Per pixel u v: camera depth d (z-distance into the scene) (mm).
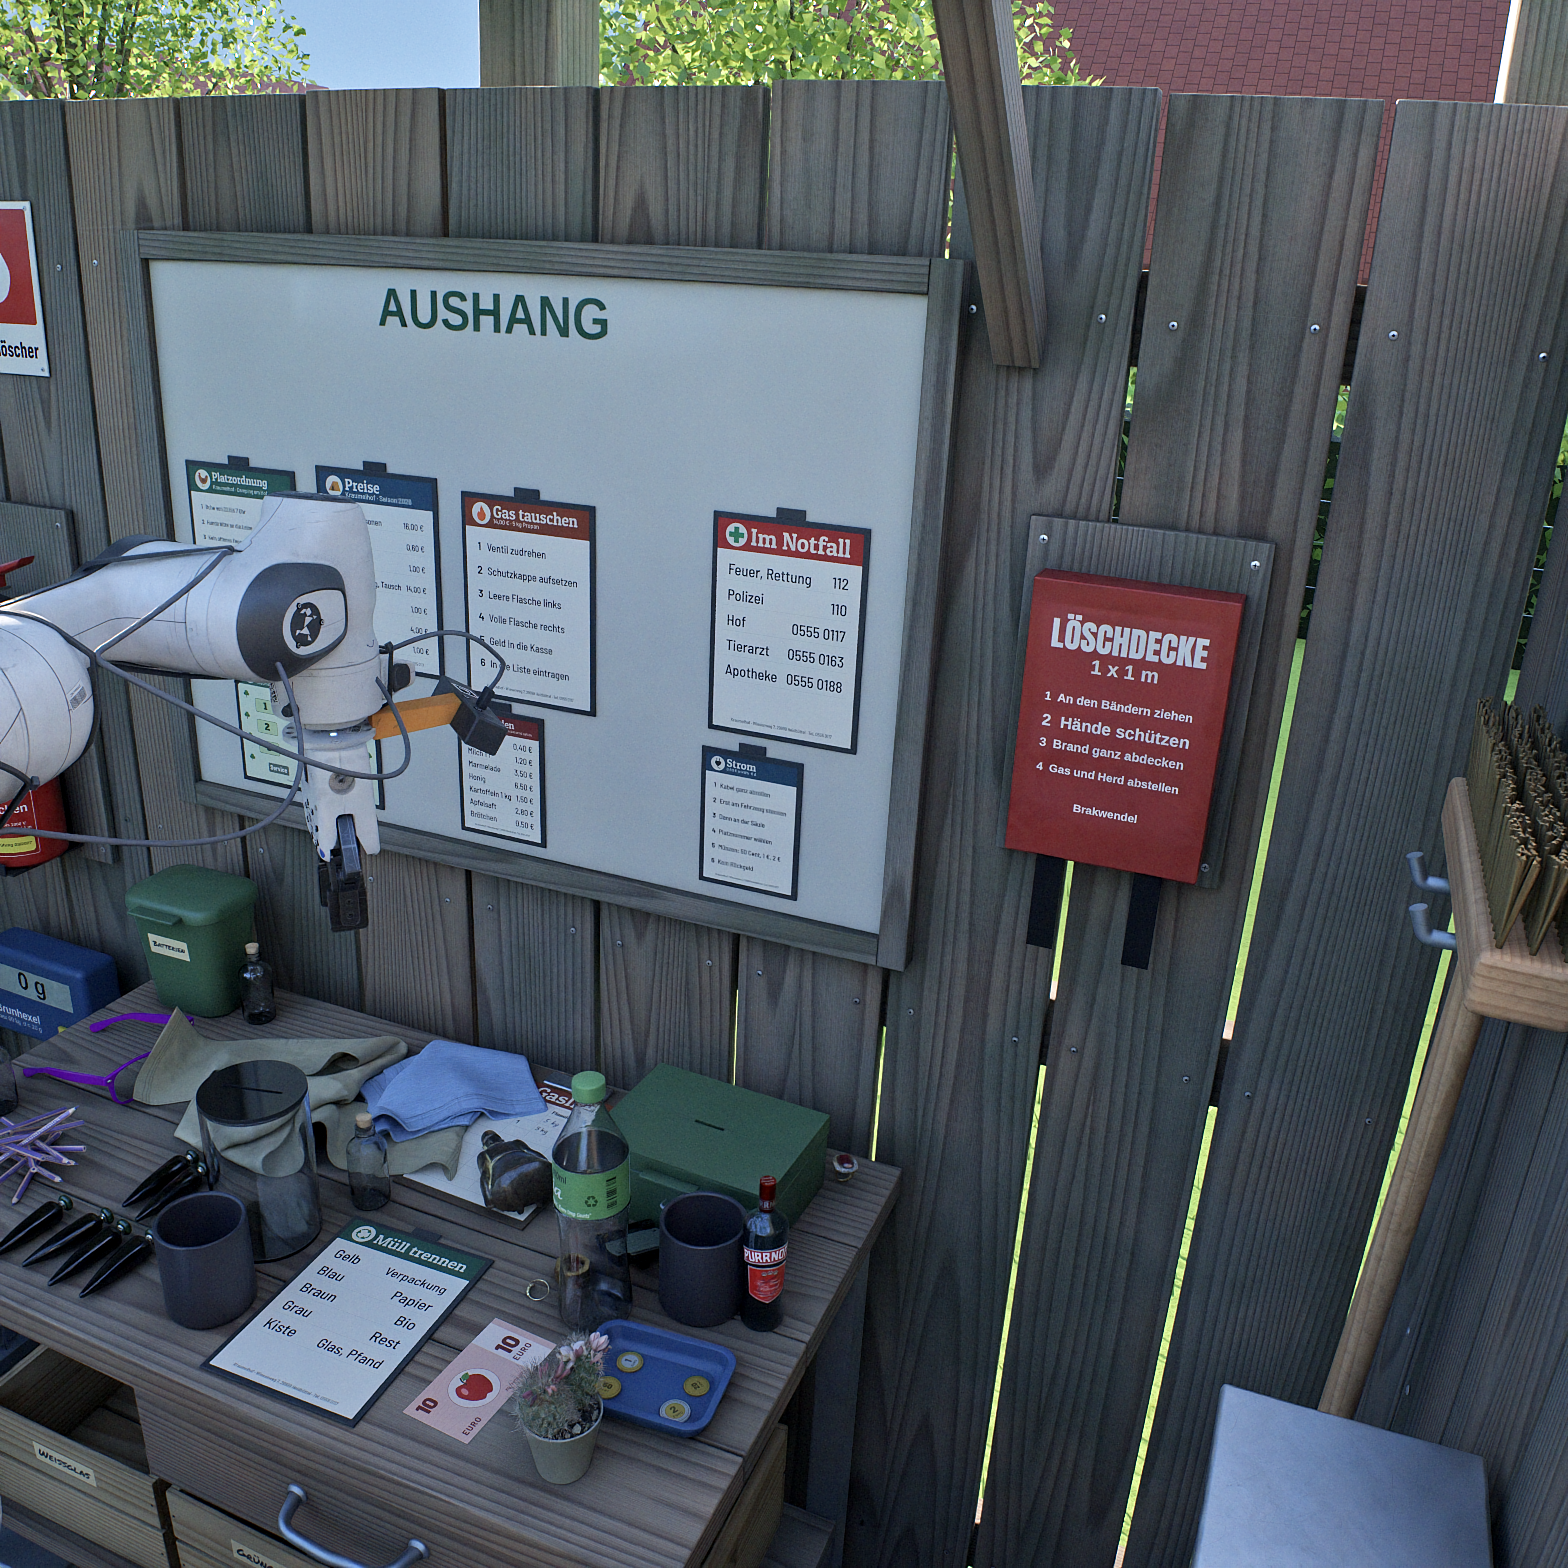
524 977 1617
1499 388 1041
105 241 1510
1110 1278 1439
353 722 1101
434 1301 1231
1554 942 670
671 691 1395
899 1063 1453
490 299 1331
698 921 1459
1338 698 1163
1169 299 1114
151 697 1708
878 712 1315
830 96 1164
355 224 1381
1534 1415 624
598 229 1298
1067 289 1141
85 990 1794
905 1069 1453
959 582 1260
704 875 1448
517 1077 1561
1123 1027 1340
